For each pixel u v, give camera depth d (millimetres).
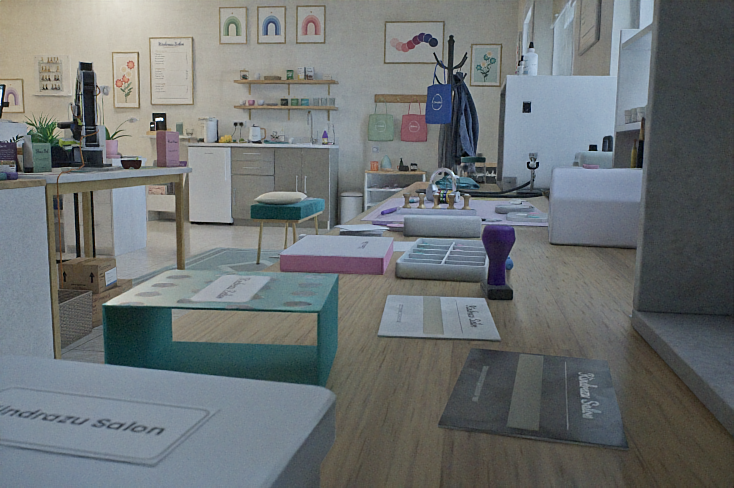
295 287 311
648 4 2048
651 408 276
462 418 260
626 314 437
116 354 284
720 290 385
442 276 537
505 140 1709
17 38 7808
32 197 2291
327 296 295
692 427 257
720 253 382
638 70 1372
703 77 371
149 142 7742
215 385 193
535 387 295
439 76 7153
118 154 5342
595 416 264
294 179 7039
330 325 311
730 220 379
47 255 2387
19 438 154
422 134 7187
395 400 281
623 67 1375
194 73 7548
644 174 388
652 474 218
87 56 7709
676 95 374
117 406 175
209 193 7193
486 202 1348
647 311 393
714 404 265
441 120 5006
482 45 7031
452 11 7039
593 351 354
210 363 320
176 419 168
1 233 2143
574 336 383
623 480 214
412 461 226
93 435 157
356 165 7419
